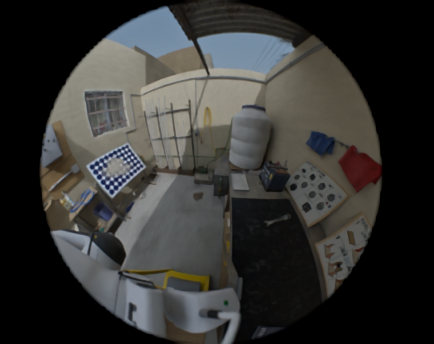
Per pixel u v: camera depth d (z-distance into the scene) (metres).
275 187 0.525
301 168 0.480
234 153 1.231
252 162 1.122
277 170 0.501
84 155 0.444
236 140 1.109
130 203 1.254
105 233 0.078
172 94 1.225
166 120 1.562
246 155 1.097
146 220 1.046
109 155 0.816
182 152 1.908
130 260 0.498
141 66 0.753
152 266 0.539
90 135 0.482
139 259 0.556
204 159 2.023
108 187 0.726
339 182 0.174
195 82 1.062
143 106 1.358
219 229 1.037
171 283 0.343
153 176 1.958
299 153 0.555
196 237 0.939
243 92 1.090
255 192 0.555
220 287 0.358
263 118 0.782
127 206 1.183
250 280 0.159
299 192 0.431
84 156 0.446
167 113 1.469
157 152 2.082
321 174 0.304
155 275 0.460
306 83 0.249
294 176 0.522
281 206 0.433
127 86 0.769
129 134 1.261
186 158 1.980
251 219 0.393
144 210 1.190
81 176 0.410
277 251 0.231
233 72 0.891
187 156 2.038
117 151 0.957
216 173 1.288
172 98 1.276
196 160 2.070
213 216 1.210
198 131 1.611
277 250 0.235
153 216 1.128
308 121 0.389
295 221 0.327
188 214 1.227
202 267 0.629
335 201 0.168
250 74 0.856
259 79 0.875
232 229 0.357
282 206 0.432
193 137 1.742
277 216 0.382
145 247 0.711
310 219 0.276
